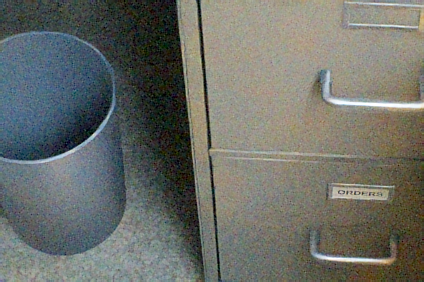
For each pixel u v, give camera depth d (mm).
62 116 1607
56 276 1573
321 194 1301
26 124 1598
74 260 1586
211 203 1339
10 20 1824
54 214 1478
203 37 1075
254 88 1137
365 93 1128
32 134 1621
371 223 1347
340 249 1409
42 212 1472
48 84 1548
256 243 1415
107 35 1800
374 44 1061
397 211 1318
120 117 1713
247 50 1085
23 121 1589
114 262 1581
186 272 1569
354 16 1029
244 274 1492
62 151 1675
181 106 1720
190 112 1183
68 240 1549
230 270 1485
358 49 1069
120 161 1519
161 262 1579
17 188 1423
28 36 1466
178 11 1043
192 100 1162
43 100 1574
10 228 1617
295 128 1191
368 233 1369
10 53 1479
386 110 1081
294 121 1180
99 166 1437
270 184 1292
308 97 1142
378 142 1200
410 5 1005
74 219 1502
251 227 1382
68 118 1611
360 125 1176
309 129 1190
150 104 1724
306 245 1408
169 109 1718
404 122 1164
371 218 1337
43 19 1822
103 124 1380
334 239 1389
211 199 1331
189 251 1586
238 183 1296
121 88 1742
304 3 1020
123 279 1567
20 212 1491
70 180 1414
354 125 1177
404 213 1321
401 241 1378
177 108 1718
